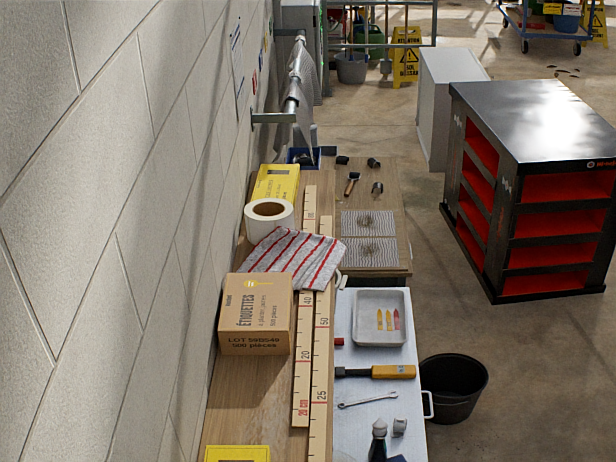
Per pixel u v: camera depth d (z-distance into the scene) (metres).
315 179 2.250
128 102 0.944
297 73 2.578
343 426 2.079
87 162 0.790
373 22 6.786
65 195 0.724
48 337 0.670
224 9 1.727
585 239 3.500
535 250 3.704
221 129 1.713
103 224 0.848
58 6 0.676
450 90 3.946
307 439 1.386
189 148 1.346
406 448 1.997
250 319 1.574
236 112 1.961
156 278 1.098
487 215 3.681
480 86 3.887
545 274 3.843
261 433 1.402
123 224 0.929
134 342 0.968
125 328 0.928
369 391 2.198
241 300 1.631
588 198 3.331
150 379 1.042
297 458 1.345
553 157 3.173
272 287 1.668
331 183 2.226
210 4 1.532
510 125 3.459
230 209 1.856
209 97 1.549
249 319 1.574
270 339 1.560
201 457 1.350
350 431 2.062
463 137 3.906
